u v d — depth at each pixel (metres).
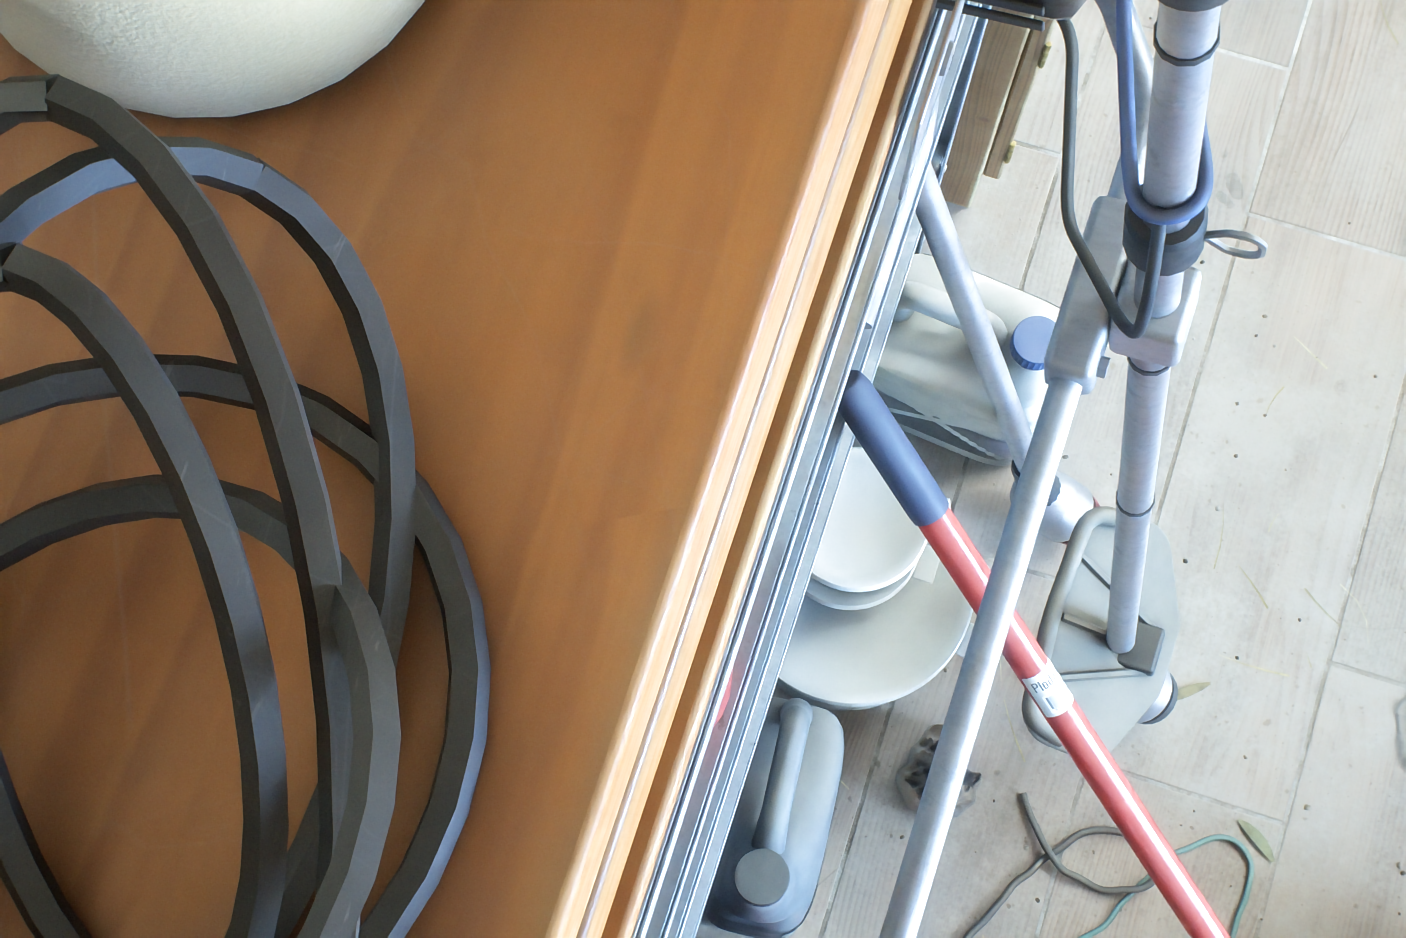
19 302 0.374
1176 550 2.521
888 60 0.506
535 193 0.378
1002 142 2.427
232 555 0.313
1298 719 2.481
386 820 0.314
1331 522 2.527
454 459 0.368
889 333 2.378
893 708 2.484
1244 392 2.559
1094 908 2.439
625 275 0.375
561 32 0.384
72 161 0.330
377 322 0.357
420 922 0.353
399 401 0.359
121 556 0.365
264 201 0.348
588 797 0.357
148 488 0.343
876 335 2.174
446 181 0.378
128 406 0.307
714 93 0.381
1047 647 2.228
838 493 2.215
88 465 0.368
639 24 0.384
